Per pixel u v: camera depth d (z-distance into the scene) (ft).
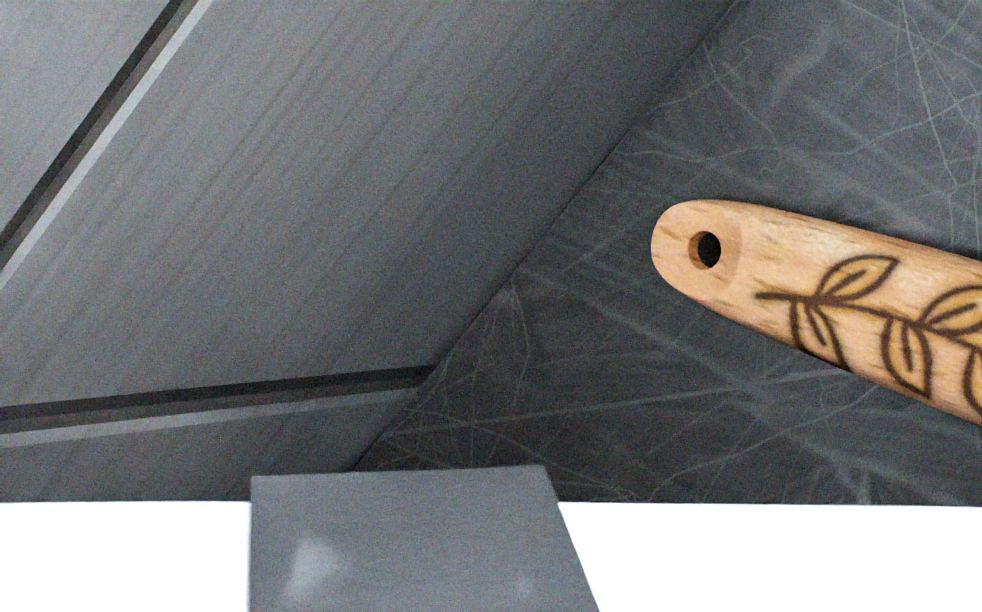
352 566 0.324
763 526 0.349
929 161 1.239
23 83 0.987
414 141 1.305
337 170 1.262
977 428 1.232
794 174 1.269
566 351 1.325
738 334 1.284
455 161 1.365
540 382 1.332
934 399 1.196
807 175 1.266
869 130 1.252
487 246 1.497
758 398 1.280
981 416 1.186
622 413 1.312
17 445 1.225
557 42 1.347
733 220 1.235
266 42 1.109
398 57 1.218
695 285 1.249
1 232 1.061
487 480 0.362
